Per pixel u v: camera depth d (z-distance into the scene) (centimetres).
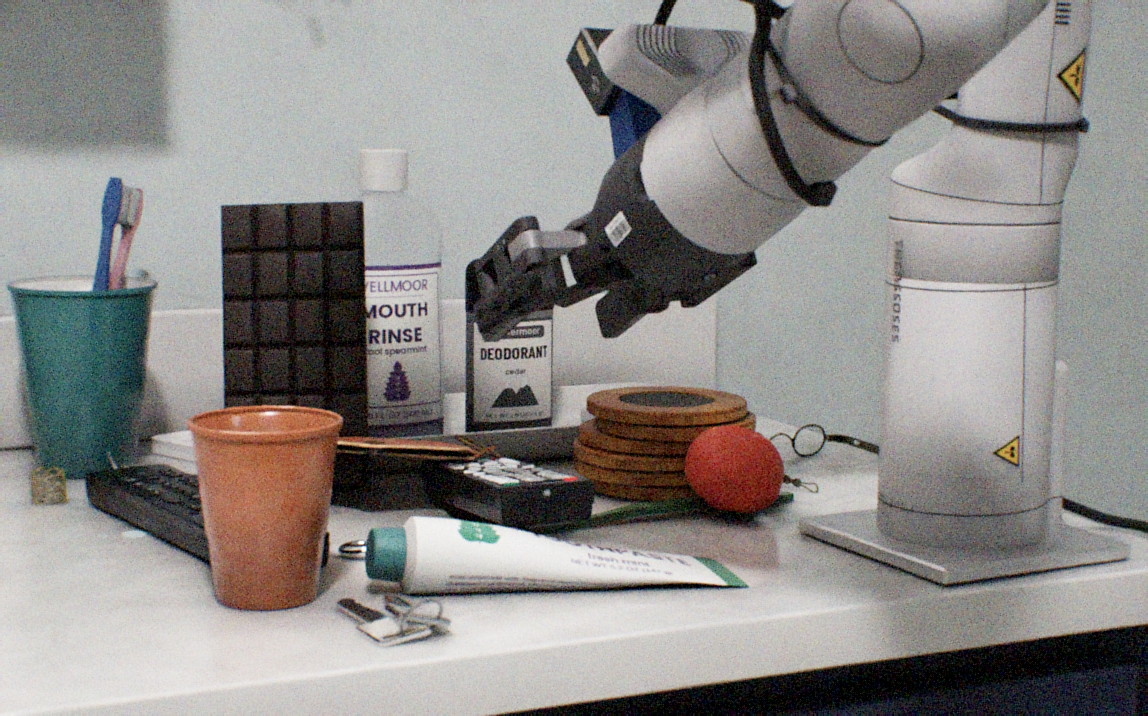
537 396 132.8
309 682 81.6
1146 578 101.4
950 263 99.5
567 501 98.8
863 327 159.7
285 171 136.4
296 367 116.5
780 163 79.4
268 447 88.9
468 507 105.4
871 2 71.7
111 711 78.0
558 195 146.0
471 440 115.1
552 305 133.0
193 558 100.8
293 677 81.3
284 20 134.9
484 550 93.7
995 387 100.0
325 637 87.0
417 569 92.8
